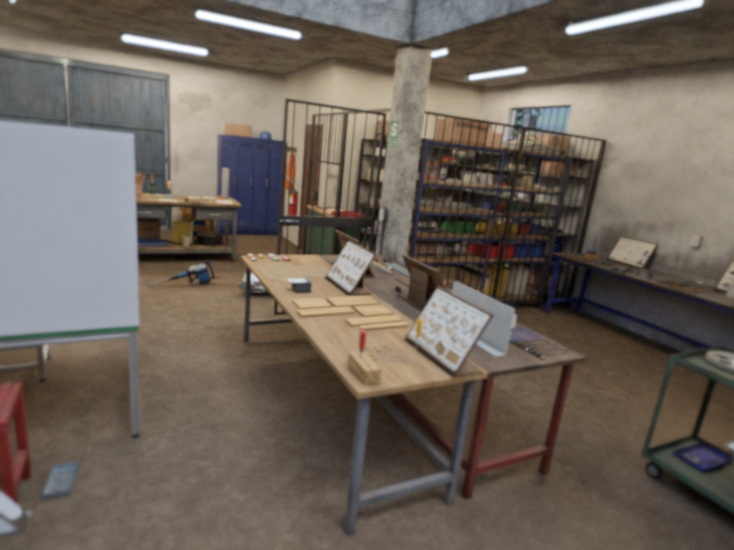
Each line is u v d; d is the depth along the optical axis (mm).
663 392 2705
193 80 8021
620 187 5601
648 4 3338
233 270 6327
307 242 6893
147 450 2602
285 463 2613
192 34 5984
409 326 2727
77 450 2545
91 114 7624
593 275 5964
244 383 3425
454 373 2133
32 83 7189
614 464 2916
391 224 4663
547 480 2700
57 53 7110
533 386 3852
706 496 2704
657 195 5208
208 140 8392
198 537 2074
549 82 6507
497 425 3218
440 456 2511
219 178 8355
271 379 3523
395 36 4140
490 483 2624
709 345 4725
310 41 5684
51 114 7400
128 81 7731
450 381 2135
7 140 2045
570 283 6206
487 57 5558
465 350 2158
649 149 5274
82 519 2105
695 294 4285
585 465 2876
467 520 2335
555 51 4955
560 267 6424
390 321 2746
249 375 3549
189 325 4360
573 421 3372
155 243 6388
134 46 7304
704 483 2619
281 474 2523
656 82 5184
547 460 2709
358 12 3938
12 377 3188
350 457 2722
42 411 2852
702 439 3020
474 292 2668
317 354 4029
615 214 5669
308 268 3776
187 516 2182
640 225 5392
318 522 2226
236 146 8195
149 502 2241
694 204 4867
